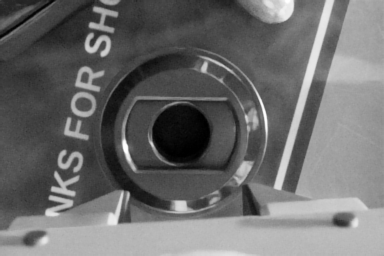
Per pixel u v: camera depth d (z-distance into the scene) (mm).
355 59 329
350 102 332
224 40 321
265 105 328
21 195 326
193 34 320
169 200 283
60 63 318
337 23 324
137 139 283
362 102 332
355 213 146
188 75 275
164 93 276
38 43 316
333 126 333
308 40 324
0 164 323
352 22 326
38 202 327
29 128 322
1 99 319
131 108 281
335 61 328
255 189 193
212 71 277
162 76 275
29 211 328
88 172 327
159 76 275
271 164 332
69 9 290
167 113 325
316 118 332
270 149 331
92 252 131
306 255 126
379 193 340
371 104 333
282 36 323
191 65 276
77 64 318
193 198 284
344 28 326
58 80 319
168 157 293
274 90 327
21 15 247
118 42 318
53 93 320
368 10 325
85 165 326
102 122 280
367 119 334
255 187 196
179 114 325
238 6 319
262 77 325
